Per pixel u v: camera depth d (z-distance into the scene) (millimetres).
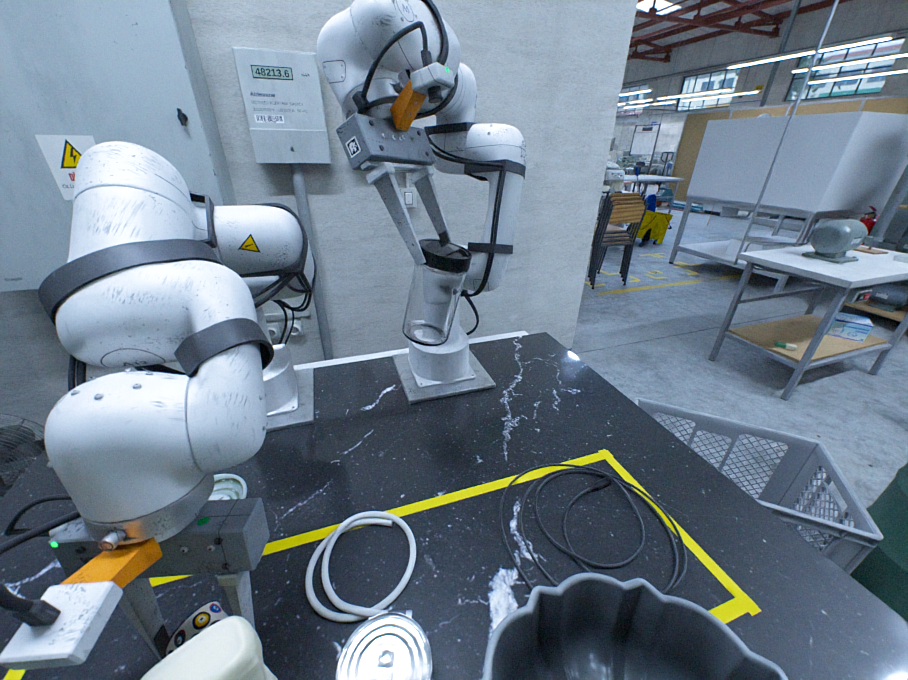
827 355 2095
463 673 353
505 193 584
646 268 4417
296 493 533
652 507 515
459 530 485
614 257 4847
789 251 2219
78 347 255
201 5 1158
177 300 268
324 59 414
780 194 3409
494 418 686
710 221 7380
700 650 322
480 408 712
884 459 1714
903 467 1137
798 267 1915
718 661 310
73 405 223
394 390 761
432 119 1518
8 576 427
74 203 288
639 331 2888
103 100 1021
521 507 513
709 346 2681
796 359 2052
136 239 278
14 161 1018
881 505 1153
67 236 1127
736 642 297
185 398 249
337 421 674
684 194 9243
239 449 262
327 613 391
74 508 507
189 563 287
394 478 560
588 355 2543
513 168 574
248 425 265
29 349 1417
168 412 240
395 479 558
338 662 328
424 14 411
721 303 3436
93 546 272
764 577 436
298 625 387
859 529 999
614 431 658
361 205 1578
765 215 7385
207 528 280
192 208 372
